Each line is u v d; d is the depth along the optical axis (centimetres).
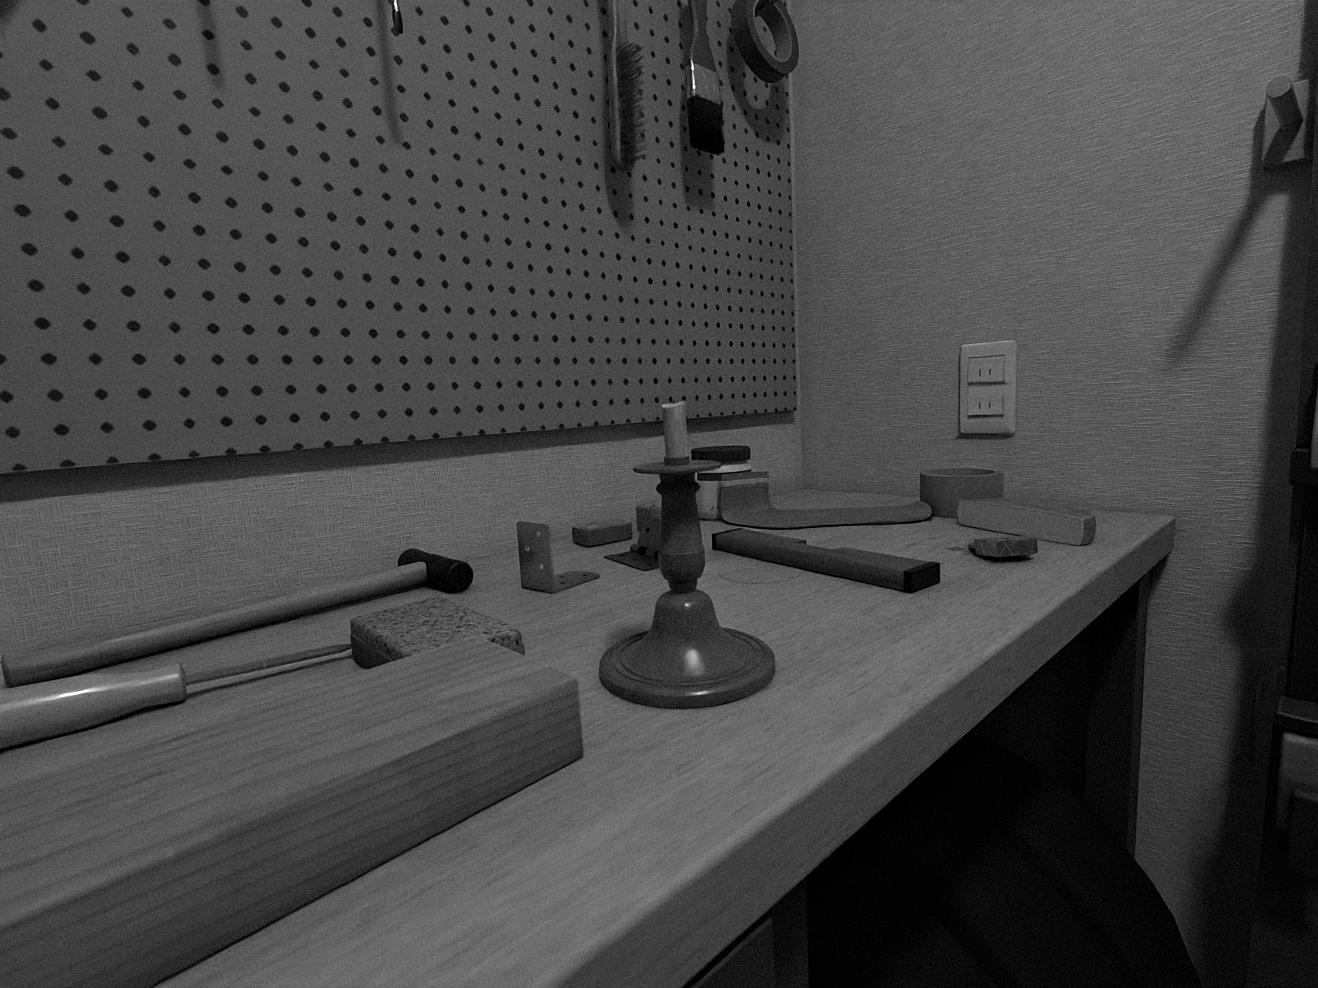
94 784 21.9
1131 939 65.2
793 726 30.8
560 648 42.3
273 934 19.9
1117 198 73.5
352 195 58.5
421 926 19.9
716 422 95.1
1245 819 72.4
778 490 106.1
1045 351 80.9
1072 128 75.8
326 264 57.4
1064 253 78.0
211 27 50.9
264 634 48.3
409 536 65.6
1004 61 80.0
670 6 82.1
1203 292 69.2
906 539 67.8
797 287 106.0
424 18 61.8
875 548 64.6
